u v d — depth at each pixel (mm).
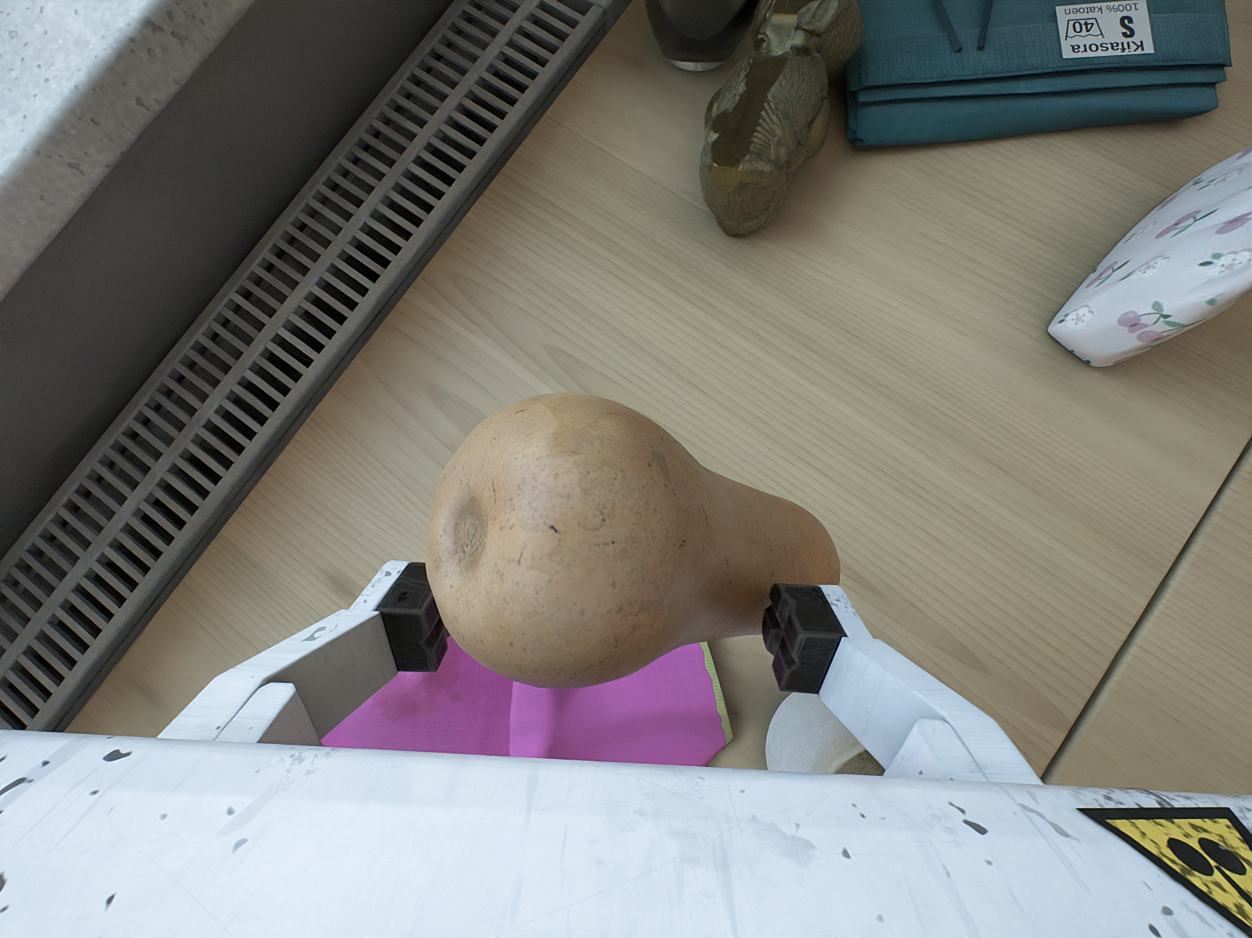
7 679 290
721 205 243
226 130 284
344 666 80
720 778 53
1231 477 241
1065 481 243
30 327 263
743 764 236
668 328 266
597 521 63
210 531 301
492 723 232
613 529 63
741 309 264
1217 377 245
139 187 266
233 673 69
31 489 310
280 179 325
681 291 268
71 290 268
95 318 285
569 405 76
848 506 248
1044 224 260
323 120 326
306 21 285
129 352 311
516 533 64
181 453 297
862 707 83
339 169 318
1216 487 238
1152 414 244
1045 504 242
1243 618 231
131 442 300
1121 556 237
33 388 280
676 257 270
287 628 258
